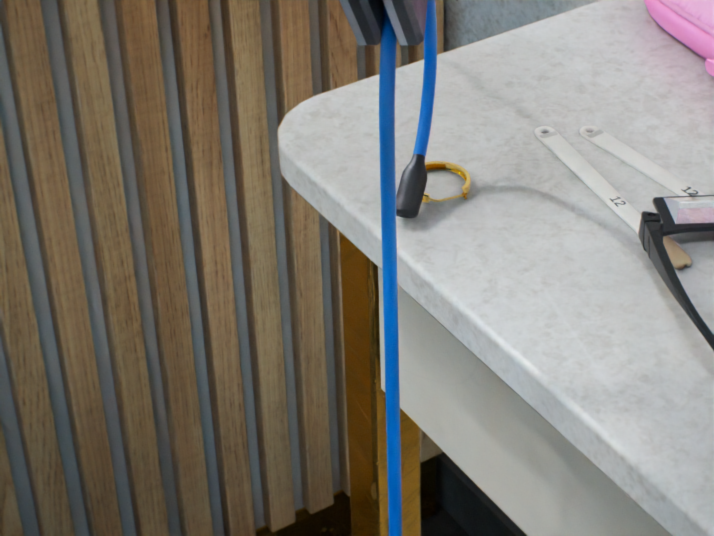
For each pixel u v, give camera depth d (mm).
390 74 595
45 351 1399
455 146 766
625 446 602
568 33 856
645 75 821
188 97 1333
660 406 620
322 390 1596
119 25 1274
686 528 580
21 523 1454
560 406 626
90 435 1450
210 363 1501
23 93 1242
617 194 732
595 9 877
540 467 725
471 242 704
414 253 698
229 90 1370
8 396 1399
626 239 707
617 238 708
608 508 687
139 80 1297
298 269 1499
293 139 770
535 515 744
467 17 1464
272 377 1548
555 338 652
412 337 790
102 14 1270
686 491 583
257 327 1504
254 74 1360
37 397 1394
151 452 1504
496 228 713
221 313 1470
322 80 1425
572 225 715
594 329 657
